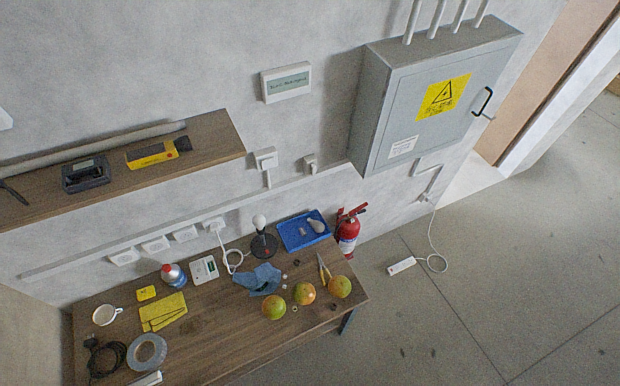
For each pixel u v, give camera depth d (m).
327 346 2.008
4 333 1.007
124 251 1.188
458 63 1.020
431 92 1.078
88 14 0.627
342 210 1.834
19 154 0.774
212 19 0.737
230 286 1.408
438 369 1.952
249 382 1.877
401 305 2.178
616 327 2.139
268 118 1.047
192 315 1.329
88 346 1.226
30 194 0.732
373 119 1.093
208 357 1.238
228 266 1.448
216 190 1.206
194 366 1.218
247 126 1.033
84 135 0.811
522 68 1.537
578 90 2.133
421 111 1.139
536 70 2.307
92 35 0.657
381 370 1.939
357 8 0.886
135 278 1.413
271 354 1.773
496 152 2.864
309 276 1.448
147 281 1.408
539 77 2.305
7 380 0.953
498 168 2.936
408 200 2.201
